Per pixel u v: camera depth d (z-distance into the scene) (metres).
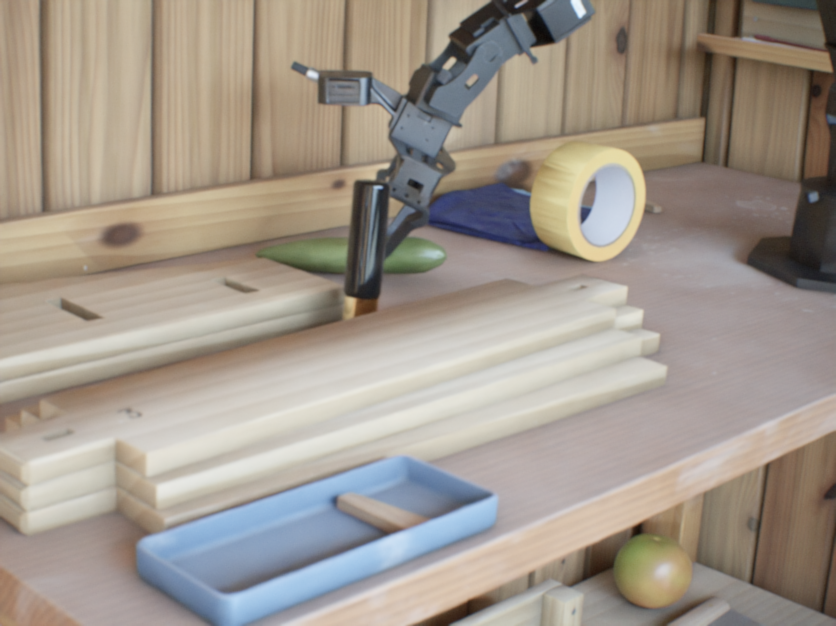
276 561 0.786
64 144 1.285
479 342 1.028
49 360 1.022
